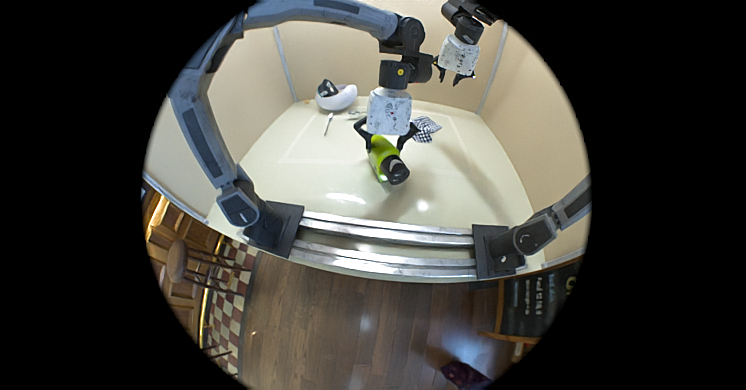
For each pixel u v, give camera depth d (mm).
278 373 553
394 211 390
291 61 620
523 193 399
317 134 602
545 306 322
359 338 817
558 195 232
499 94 492
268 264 1134
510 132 476
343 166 484
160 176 174
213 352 465
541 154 305
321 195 425
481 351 595
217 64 77
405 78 212
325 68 678
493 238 271
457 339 724
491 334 584
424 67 211
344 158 505
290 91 795
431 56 197
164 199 490
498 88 484
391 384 556
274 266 1127
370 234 317
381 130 318
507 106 456
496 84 490
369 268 278
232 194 166
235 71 351
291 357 677
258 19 52
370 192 425
